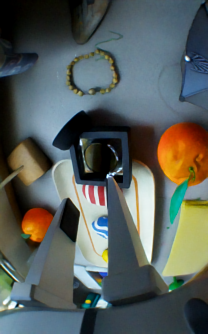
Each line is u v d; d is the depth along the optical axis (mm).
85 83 205
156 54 162
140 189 252
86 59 188
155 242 304
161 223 278
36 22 164
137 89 192
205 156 147
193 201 236
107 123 223
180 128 163
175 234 282
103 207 289
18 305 412
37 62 203
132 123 214
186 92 113
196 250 277
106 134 190
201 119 184
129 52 170
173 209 156
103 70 191
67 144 195
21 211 380
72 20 146
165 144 170
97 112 220
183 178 165
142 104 199
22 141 251
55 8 151
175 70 165
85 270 409
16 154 257
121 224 78
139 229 292
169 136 168
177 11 124
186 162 153
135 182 249
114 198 100
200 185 225
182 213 250
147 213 265
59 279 78
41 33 173
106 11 140
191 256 288
